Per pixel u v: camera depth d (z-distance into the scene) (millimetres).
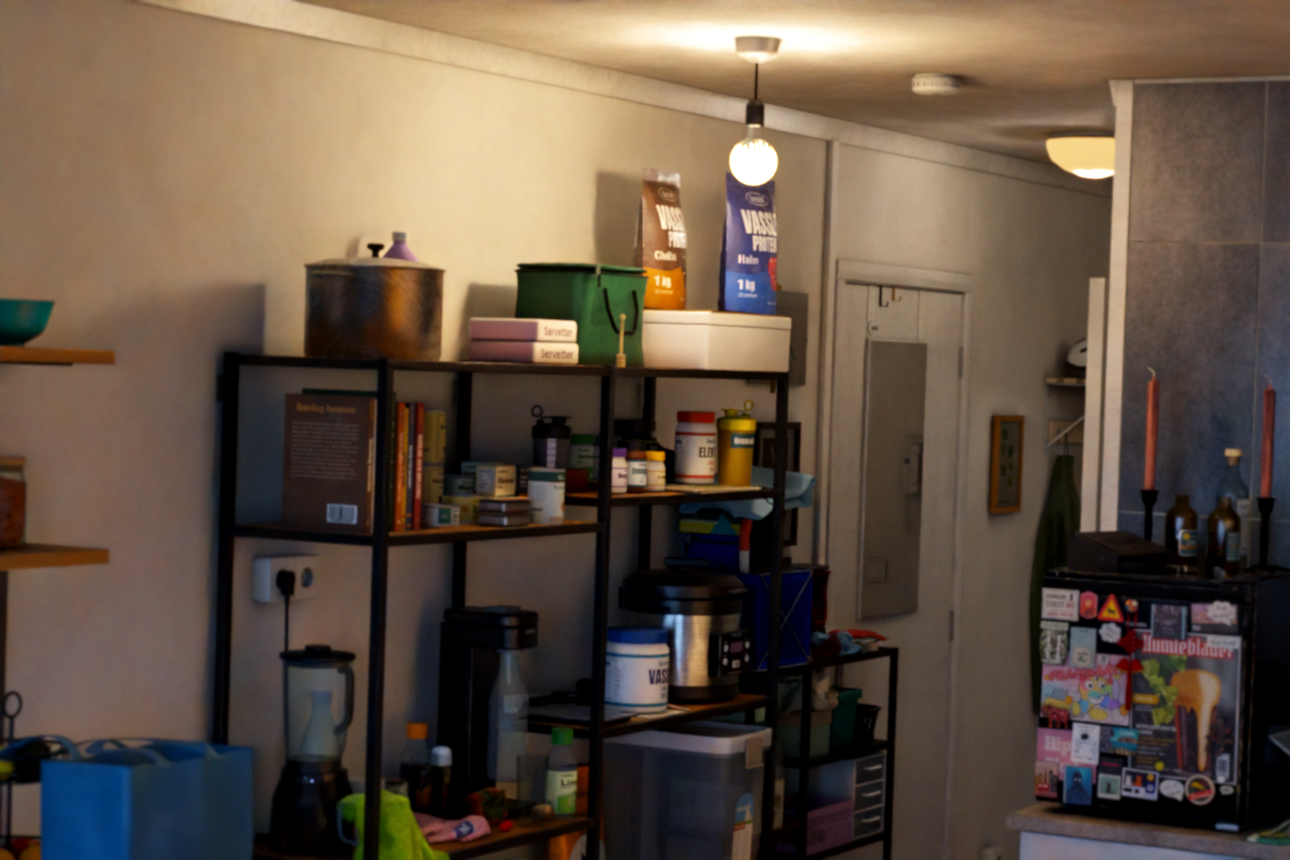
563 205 6170
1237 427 6010
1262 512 5761
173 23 4978
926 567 8004
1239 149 6004
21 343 4434
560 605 6231
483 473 5502
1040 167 8594
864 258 7547
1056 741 5644
